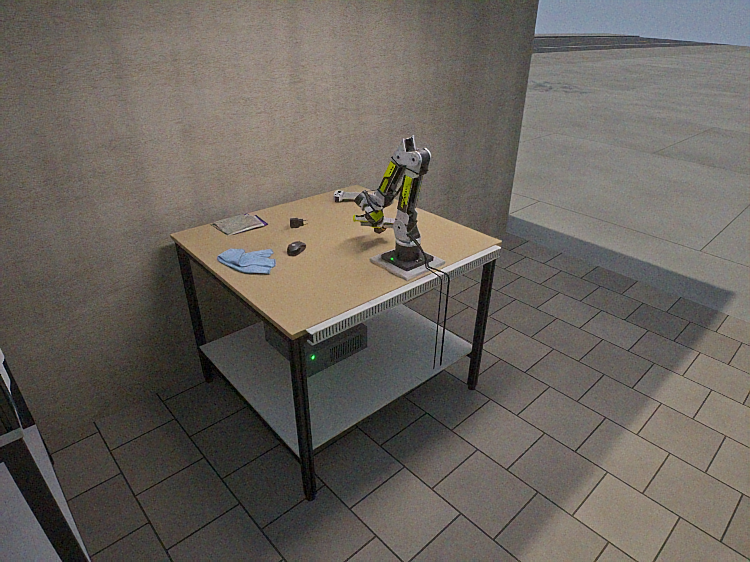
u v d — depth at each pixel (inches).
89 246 75.12
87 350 81.06
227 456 80.65
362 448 82.62
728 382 97.42
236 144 85.73
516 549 66.87
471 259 74.35
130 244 79.51
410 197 68.83
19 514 59.65
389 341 93.71
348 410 77.60
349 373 85.44
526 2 125.20
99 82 67.50
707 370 100.80
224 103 81.35
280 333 60.06
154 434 84.45
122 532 68.10
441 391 95.15
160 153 77.29
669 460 80.23
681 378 98.59
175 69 73.90
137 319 85.31
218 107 80.92
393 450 82.31
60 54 62.98
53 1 60.14
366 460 80.41
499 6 118.69
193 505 72.38
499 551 66.63
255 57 81.91
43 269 71.68
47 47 61.67
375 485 76.14
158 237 82.38
